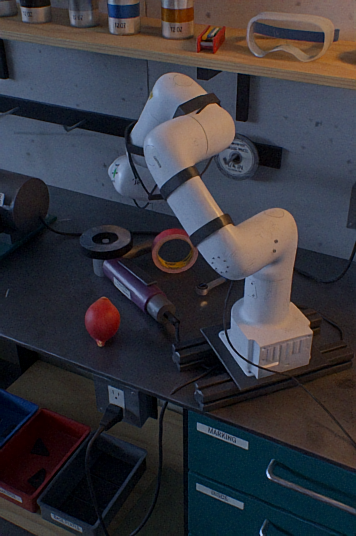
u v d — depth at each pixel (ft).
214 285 4.644
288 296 3.627
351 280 4.765
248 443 3.667
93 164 5.738
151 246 4.991
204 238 3.189
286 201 5.000
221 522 4.191
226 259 3.175
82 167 5.818
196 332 4.270
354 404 3.717
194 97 3.417
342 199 4.767
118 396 4.070
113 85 5.212
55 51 5.313
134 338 4.222
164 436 6.595
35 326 4.333
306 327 3.674
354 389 3.818
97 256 4.595
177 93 3.430
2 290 4.684
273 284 3.508
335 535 3.717
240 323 3.708
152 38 4.262
